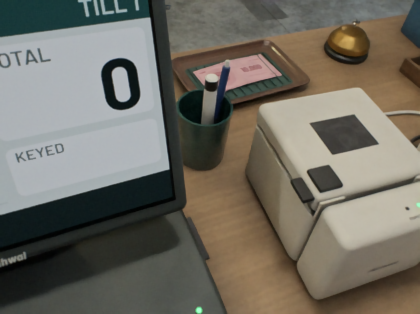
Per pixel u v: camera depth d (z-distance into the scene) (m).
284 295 0.452
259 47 0.770
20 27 0.253
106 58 0.283
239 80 0.692
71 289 0.368
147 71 0.299
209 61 0.728
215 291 0.382
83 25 0.268
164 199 0.353
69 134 0.294
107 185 0.324
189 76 0.695
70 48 0.270
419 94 0.732
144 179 0.336
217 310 0.373
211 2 2.756
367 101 0.495
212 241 0.490
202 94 0.548
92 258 0.390
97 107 0.294
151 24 0.286
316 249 0.410
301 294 0.455
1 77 0.261
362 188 0.405
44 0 0.253
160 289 0.377
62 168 0.302
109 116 0.301
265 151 0.480
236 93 0.672
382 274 0.453
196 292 0.379
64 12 0.260
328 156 0.425
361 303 0.454
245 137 0.616
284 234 0.475
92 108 0.293
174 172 0.346
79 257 0.389
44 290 0.365
